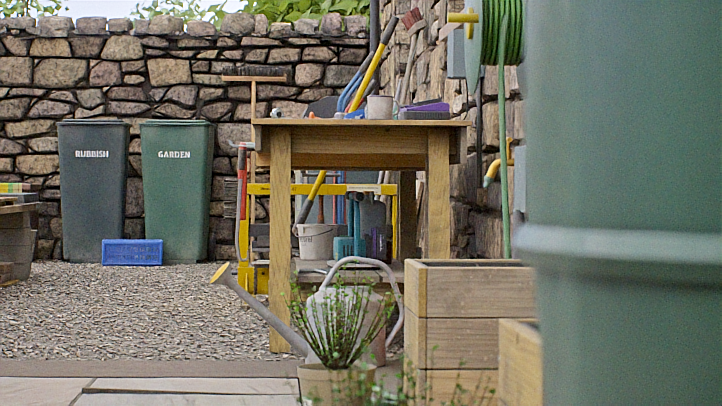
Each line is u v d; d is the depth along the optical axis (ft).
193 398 15.444
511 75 18.191
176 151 38.655
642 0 3.034
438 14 26.641
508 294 12.878
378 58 26.333
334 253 21.432
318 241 23.243
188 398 15.442
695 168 2.941
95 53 40.616
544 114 3.367
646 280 3.055
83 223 38.640
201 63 40.688
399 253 24.220
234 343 20.240
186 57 40.745
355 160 20.817
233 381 16.690
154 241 37.679
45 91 40.685
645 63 3.029
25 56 40.748
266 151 19.766
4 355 18.930
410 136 19.852
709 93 2.918
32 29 40.453
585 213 3.198
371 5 38.177
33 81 40.741
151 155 38.659
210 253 39.798
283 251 19.476
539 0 3.411
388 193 26.677
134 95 40.696
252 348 19.692
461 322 12.862
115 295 28.675
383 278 19.603
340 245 20.976
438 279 12.848
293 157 20.776
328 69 40.933
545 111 3.359
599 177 3.148
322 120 19.211
